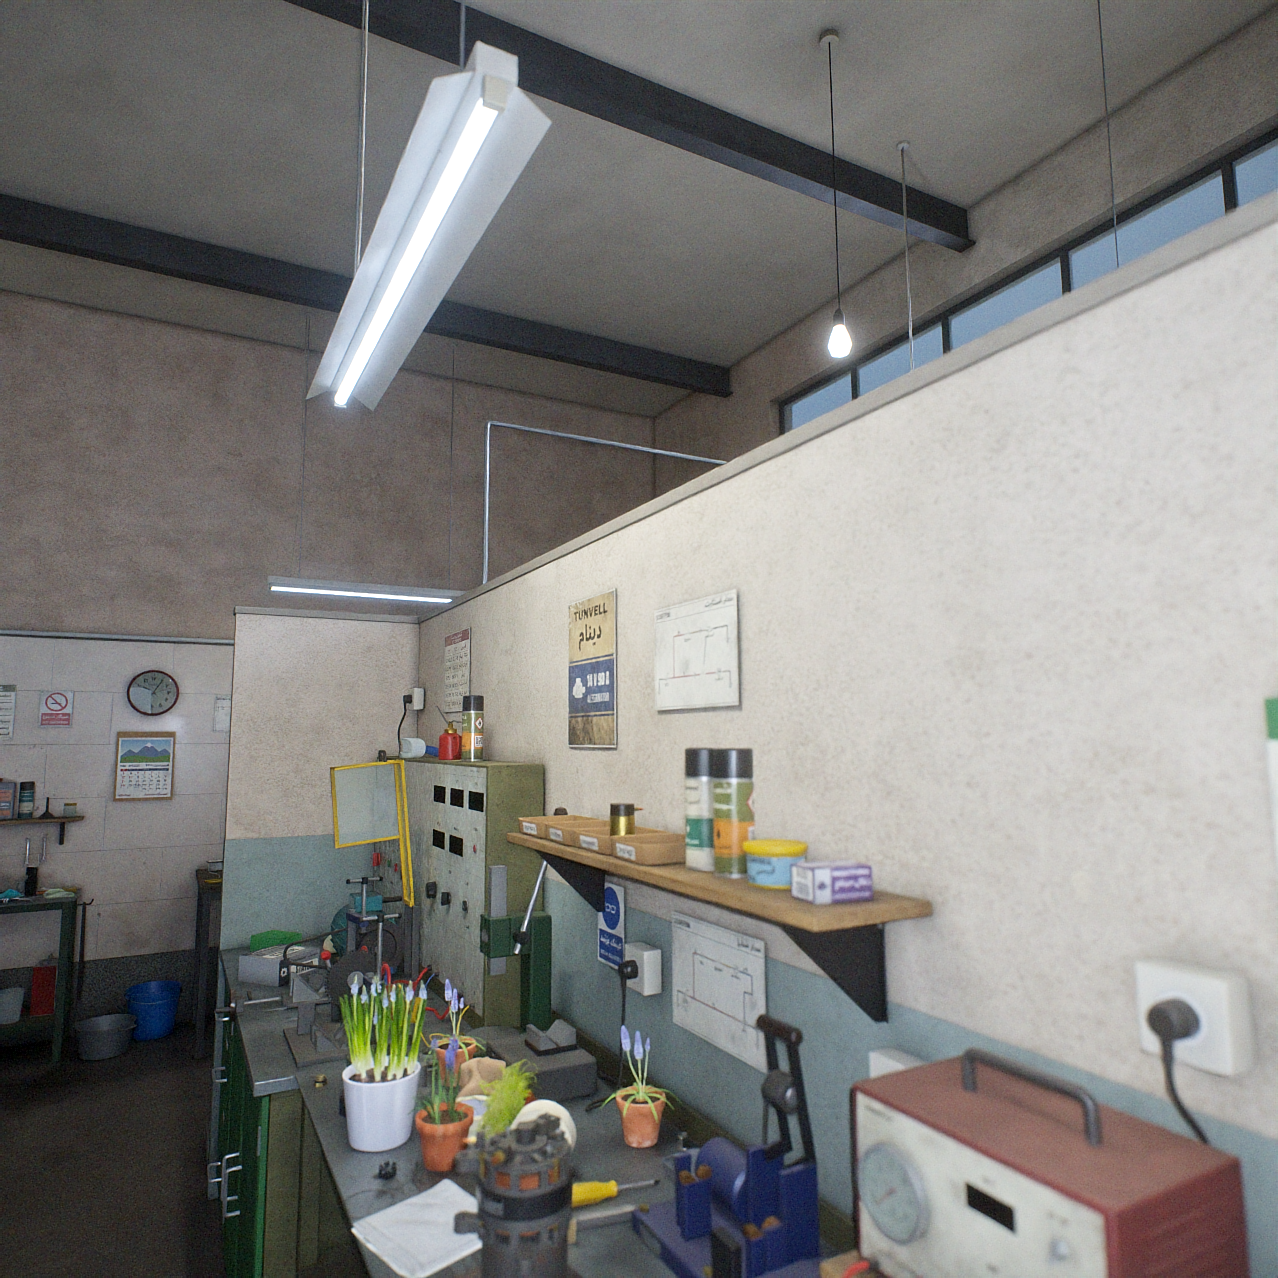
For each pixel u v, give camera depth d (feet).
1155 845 2.911
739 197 13.537
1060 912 3.205
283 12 10.056
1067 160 12.316
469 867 7.663
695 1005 5.288
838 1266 3.027
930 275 14.501
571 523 21.359
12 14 10.064
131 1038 15.348
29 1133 11.685
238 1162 7.573
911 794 3.874
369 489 19.078
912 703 3.895
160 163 12.672
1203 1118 2.730
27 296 16.382
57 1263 8.769
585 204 13.694
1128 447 3.063
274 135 12.098
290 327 17.721
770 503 4.909
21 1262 8.789
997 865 3.457
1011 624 3.455
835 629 4.373
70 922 14.649
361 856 11.157
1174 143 10.974
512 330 17.269
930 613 3.828
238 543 17.690
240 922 10.418
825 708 4.411
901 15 10.140
